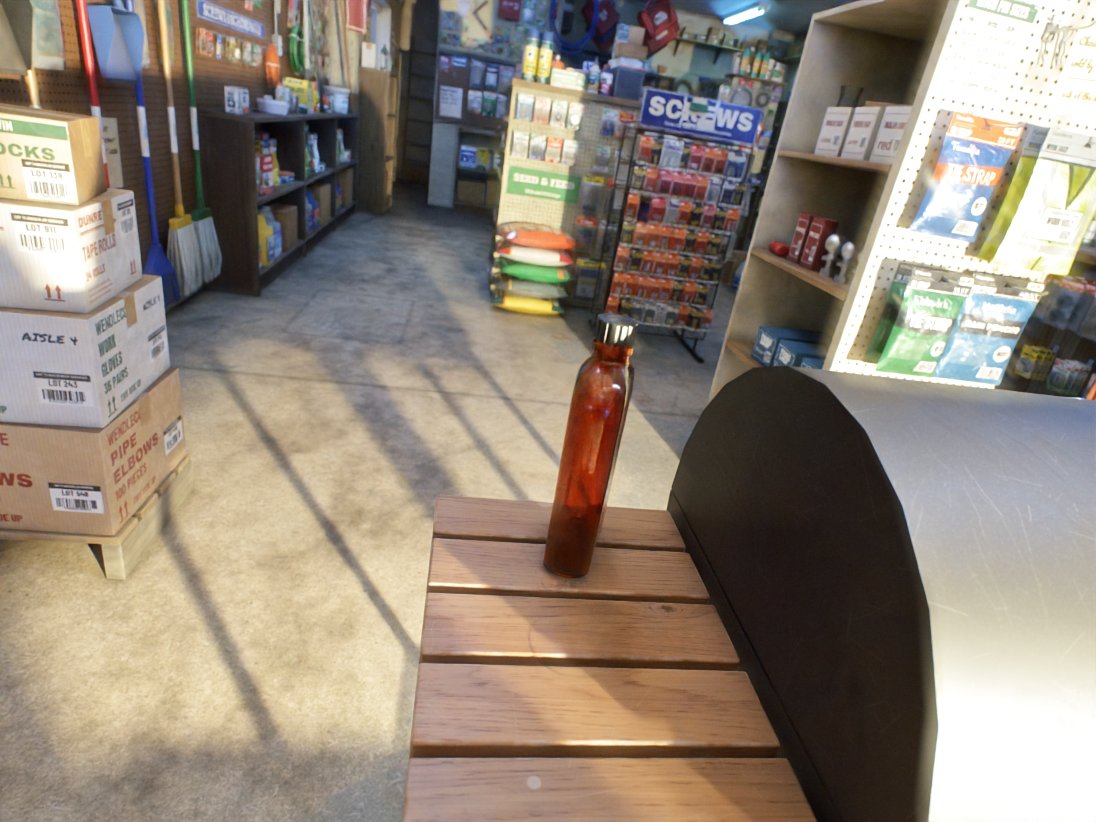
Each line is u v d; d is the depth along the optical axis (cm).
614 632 48.6
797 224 205.2
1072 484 37.1
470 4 683.7
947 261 161.9
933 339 156.4
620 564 56.3
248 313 324.7
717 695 44.5
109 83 238.8
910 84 207.9
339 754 118.0
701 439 60.5
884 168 156.3
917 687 31.3
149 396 154.0
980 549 33.1
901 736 32.0
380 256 483.6
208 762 112.9
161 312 159.7
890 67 205.0
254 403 237.5
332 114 495.2
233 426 219.9
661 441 262.7
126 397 144.8
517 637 46.5
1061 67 145.4
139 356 149.6
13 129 116.8
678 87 944.2
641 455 248.3
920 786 30.6
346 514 184.5
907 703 31.9
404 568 167.2
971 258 162.8
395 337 326.4
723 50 932.7
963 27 139.3
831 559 39.0
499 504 62.0
